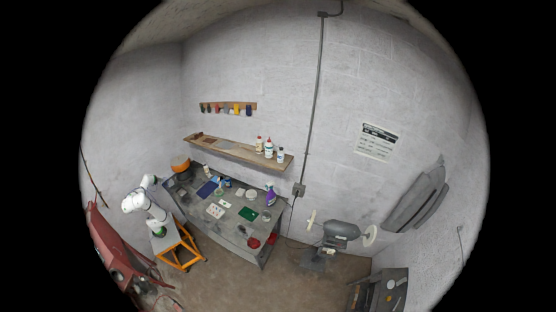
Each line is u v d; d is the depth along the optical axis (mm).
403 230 848
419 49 218
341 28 409
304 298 1013
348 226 899
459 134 287
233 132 1125
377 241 1184
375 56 439
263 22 510
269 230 983
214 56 760
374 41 377
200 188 1252
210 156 1453
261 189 1354
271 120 935
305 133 895
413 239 755
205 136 1243
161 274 781
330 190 1063
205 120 1183
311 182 1093
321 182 1059
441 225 428
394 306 295
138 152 795
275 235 1557
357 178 911
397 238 1042
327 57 567
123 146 573
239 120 1035
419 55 250
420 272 385
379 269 1056
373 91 572
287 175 1150
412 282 392
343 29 409
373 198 936
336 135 820
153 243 685
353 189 972
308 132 883
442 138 427
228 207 1120
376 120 655
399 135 621
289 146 995
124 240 474
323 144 887
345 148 838
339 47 500
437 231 451
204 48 724
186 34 551
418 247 615
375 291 808
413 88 419
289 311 853
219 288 991
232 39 638
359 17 300
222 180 1402
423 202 611
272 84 784
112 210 400
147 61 444
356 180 923
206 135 1265
